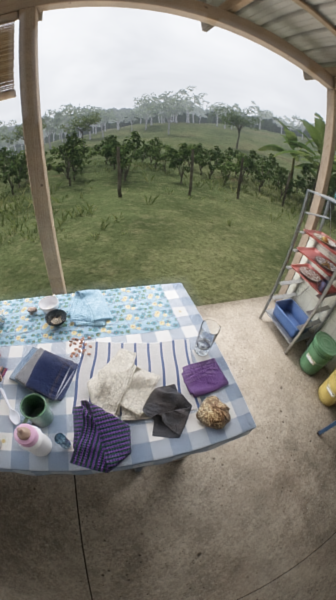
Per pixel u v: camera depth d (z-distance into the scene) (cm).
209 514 71.9
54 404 63.8
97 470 47.4
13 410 60.3
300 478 71.5
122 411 61.3
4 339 85.1
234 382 66.7
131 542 63.7
